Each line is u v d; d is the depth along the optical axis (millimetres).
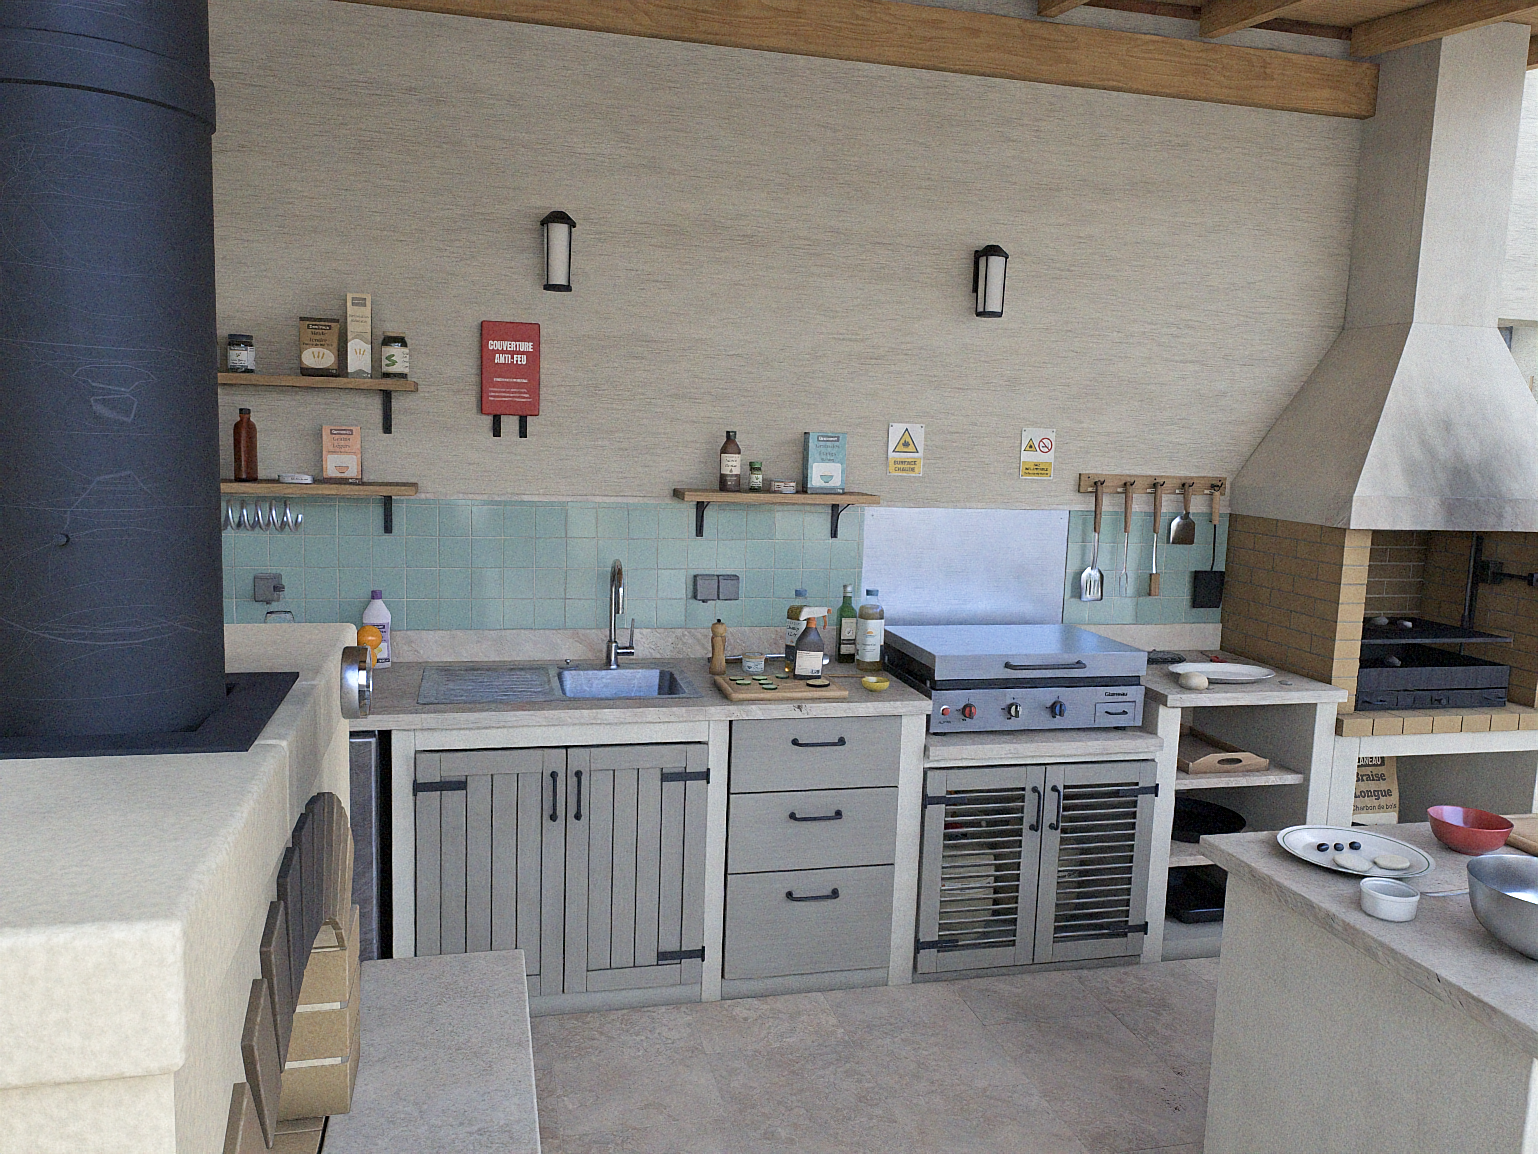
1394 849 2246
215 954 553
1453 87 3980
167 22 728
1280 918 2158
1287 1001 2139
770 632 3976
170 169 739
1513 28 4006
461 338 3630
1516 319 4576
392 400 3605
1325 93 4177
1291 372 4360
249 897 634
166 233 740
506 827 3181
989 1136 2809
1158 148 4113
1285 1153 2144
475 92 3548
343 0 3414
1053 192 4040
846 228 3880
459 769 3124
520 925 3226
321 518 3590
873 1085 3010
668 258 3752
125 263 721
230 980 625
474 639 3738
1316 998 2065
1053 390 4137
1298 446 4154
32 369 708
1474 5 3657
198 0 757
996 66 3870
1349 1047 1987
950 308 4004
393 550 3654
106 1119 504
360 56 3458
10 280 701
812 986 3488
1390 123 4166
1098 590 4272
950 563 4121
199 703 793
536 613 3787
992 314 3917
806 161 3819
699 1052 3138
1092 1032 3317
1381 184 4207
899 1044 3215
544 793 3188
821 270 3878
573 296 3696
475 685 3425
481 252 3612
